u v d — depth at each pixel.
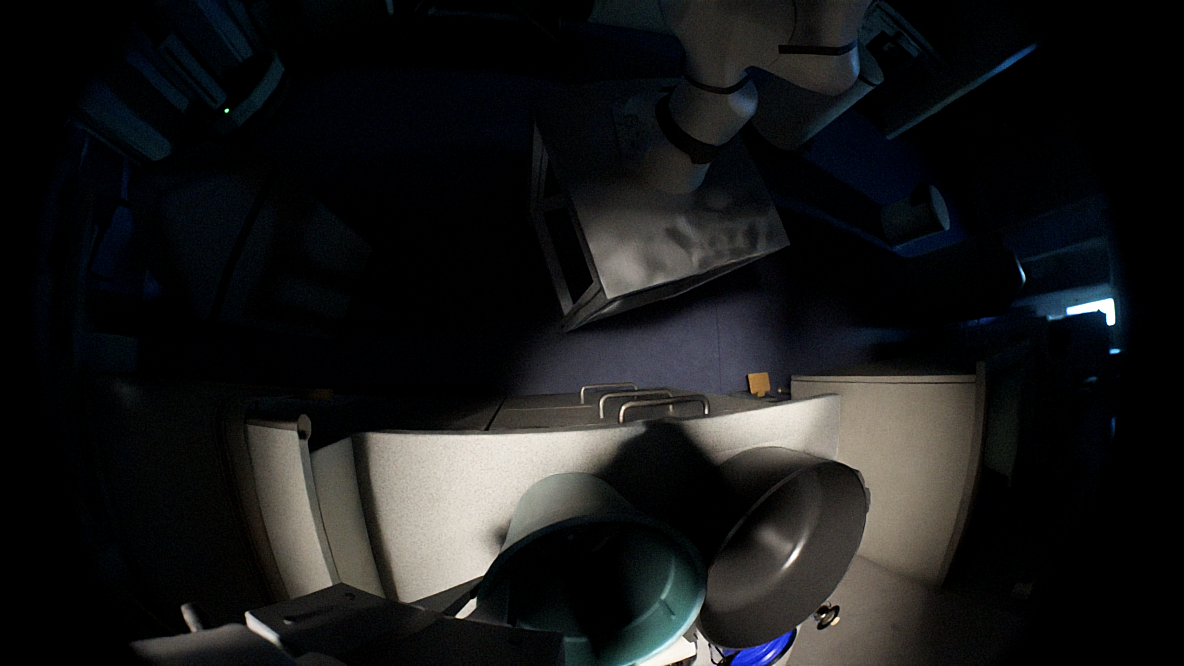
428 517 0.320
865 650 0.302
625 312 1.204
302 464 0.216
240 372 0.962
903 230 1.336
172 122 0.748
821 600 0.259
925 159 1.782
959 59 0.688
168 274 0.342
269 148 1.059
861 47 0.749
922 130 1.878
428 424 0.527
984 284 0.874
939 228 1.105
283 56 1.097
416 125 1.170
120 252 0.780
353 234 0.931
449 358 1.106
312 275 0.792
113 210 0.557
